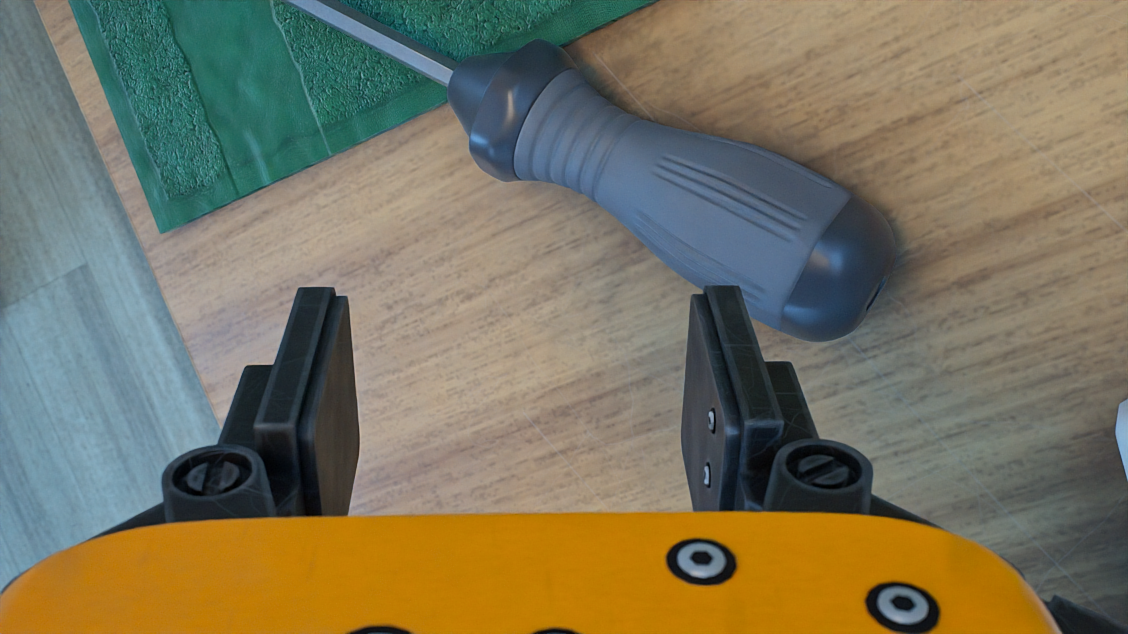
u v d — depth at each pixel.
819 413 0.302
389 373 0.353
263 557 0.116
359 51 0.331
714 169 0.271
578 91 0.288
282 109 0.345
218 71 0.351
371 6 0.326
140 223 0.380
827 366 0.299
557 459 0.335
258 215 0.360
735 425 0.161
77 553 0.117
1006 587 0.116
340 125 0.338
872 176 0.286
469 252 0.334
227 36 0.347
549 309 0.327
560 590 0.112
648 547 0.118
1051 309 0.275
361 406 0.359
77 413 1.721
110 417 1.697
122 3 0.360
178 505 0.145
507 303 0.332
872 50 0.280
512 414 0.338
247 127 0.351
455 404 0.345
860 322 0.277
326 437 0.168
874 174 0.285
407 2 0.322
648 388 0.320
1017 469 0.285
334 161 0.346
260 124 0.349
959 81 0.274
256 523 0.121
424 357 0.347
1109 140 0.264
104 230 1.634
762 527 0.121
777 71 0.290
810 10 0.284
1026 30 0.266
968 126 0.275
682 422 0.203
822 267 0.261
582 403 0.329
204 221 0.369
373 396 0.356
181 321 0.381
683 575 0.114
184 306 0.379
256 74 0.346
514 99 0.283
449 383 0.345
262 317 0.367
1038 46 0.266
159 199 0.369
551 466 0.337
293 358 0.169
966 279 0.282
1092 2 0.260
